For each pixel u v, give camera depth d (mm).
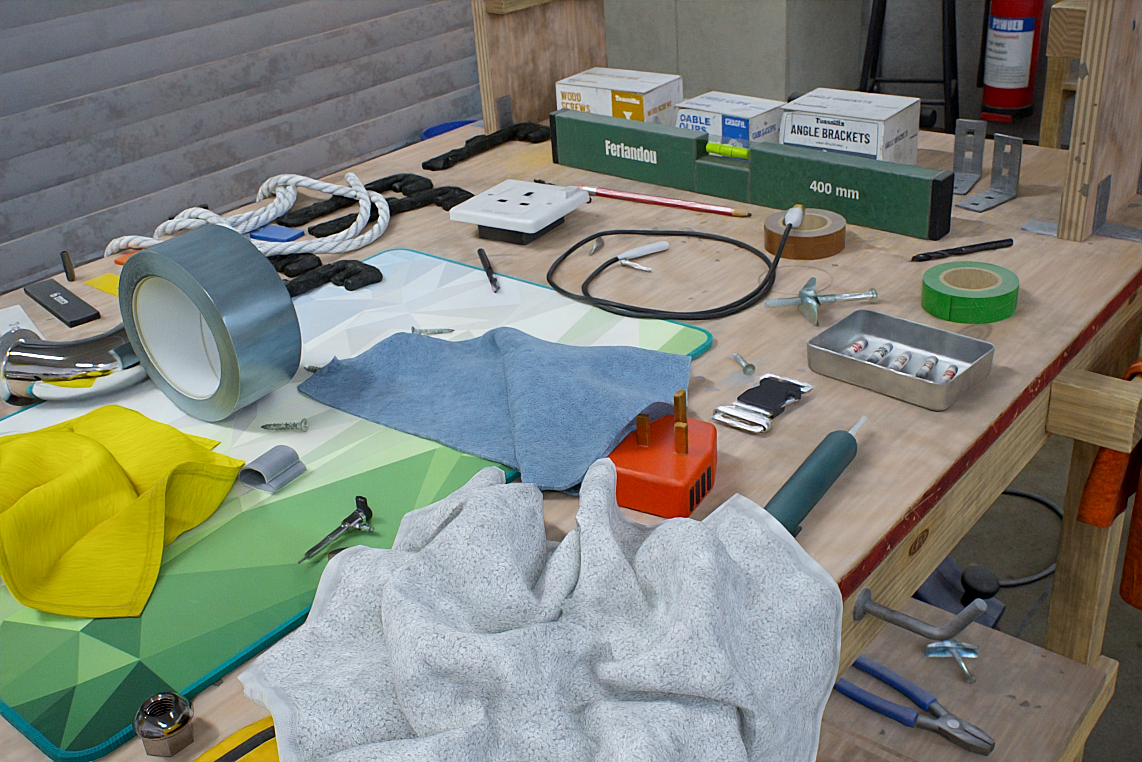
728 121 1102
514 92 1249
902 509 601
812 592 540
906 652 1233
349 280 889
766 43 3583
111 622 557
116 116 2798
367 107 3371
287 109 3165
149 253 683
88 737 490
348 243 972
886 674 1189
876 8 3396
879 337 766
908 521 606
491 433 684
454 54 3577
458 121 3542
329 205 1066
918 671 1207
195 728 497
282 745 435
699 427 639
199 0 2897
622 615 520
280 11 3083
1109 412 762
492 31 1202
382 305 865
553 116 1126
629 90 1162
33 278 2734
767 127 1107
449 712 457
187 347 749
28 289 940
